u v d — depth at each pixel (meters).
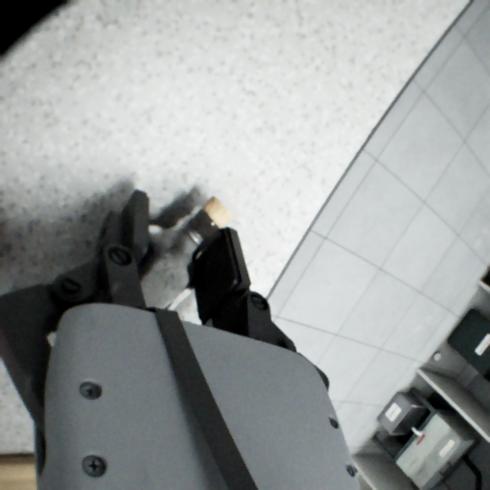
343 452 0.131
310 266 1.365
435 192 1.447
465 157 1.402
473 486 2.424
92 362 0.082
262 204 0.200
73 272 0.106
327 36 0.149
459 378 2.613
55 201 0.137
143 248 0.126
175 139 0.152
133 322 0.099
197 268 0.184
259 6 0.123
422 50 0.177
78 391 0.076
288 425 0.116
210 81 0.141
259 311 0.158
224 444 0.089
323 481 0.113
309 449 0.117
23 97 0.097
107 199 0.152
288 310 1.439
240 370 0.117
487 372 2.190
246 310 0.154
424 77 1.063
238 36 0.131
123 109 0.129
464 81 1.141
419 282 1.750
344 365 1.829
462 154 1.383
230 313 0.161
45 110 0.108
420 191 1.404
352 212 1.308
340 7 0.139
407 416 2.418
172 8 0.106
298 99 0.169
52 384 0.077
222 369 0.111
